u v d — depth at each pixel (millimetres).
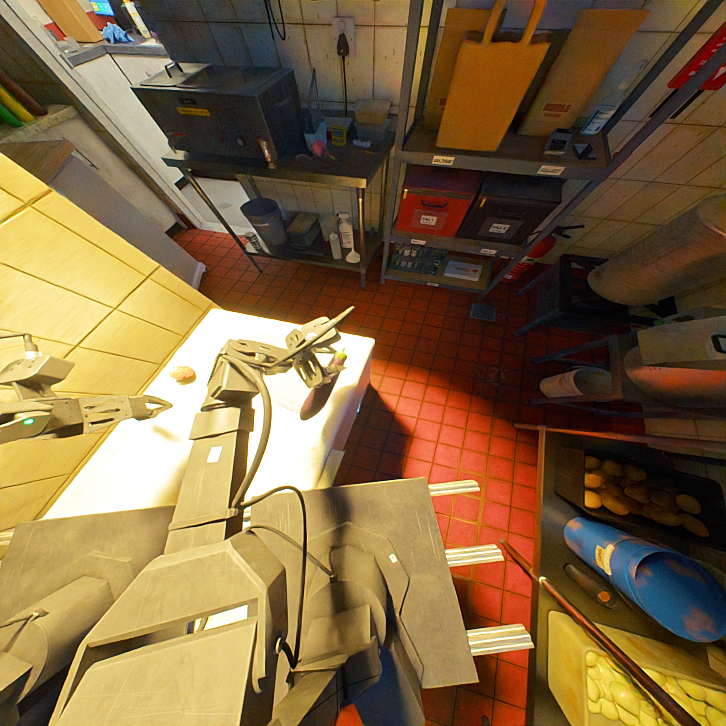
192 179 1068
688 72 694
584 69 683
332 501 397
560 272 1208
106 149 1409
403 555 363
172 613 105
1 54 1075
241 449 173
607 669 666
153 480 441
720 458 834
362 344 560
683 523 768
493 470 1159
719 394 665
